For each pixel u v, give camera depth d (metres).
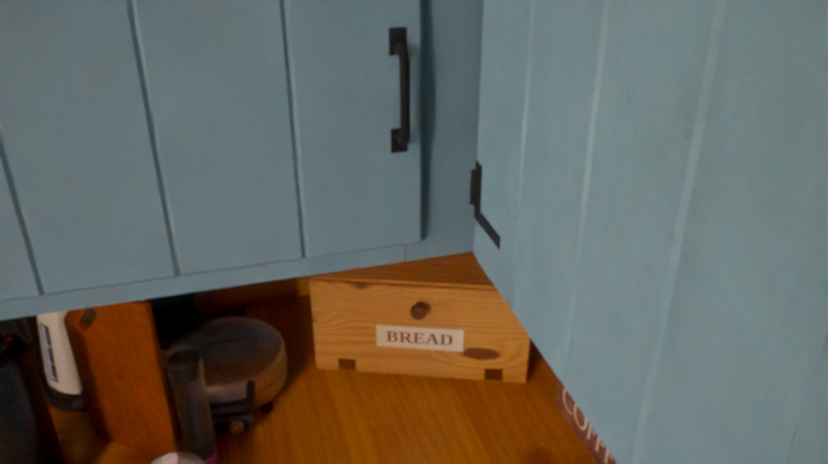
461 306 1.259
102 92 0.711
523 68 0.656
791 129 0.358
